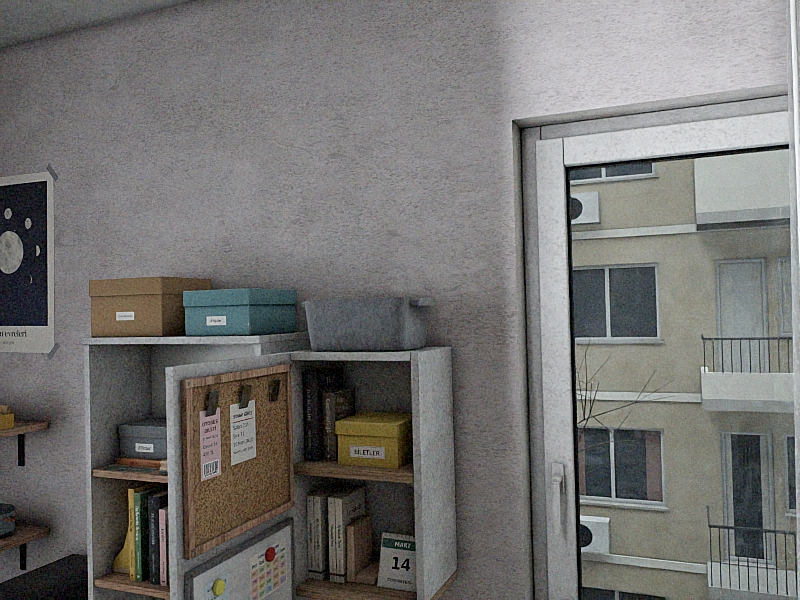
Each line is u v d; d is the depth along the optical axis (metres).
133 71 2.112
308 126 1.870
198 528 1.283
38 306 2.262
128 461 1.879
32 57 2.282
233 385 1.393
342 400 1.676
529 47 1.636
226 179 1.974
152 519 1.790
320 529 1.637
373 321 1.548
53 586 1.910
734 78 1.465
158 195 2.071
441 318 1.718
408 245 1.754
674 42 1.512
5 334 2.321
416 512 1.486
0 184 2.335
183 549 1.256
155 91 2.078
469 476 1.687
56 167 2.236
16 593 1.877
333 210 1.839
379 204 1.786
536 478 1.708
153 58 2.082
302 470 1.594
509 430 1.649
